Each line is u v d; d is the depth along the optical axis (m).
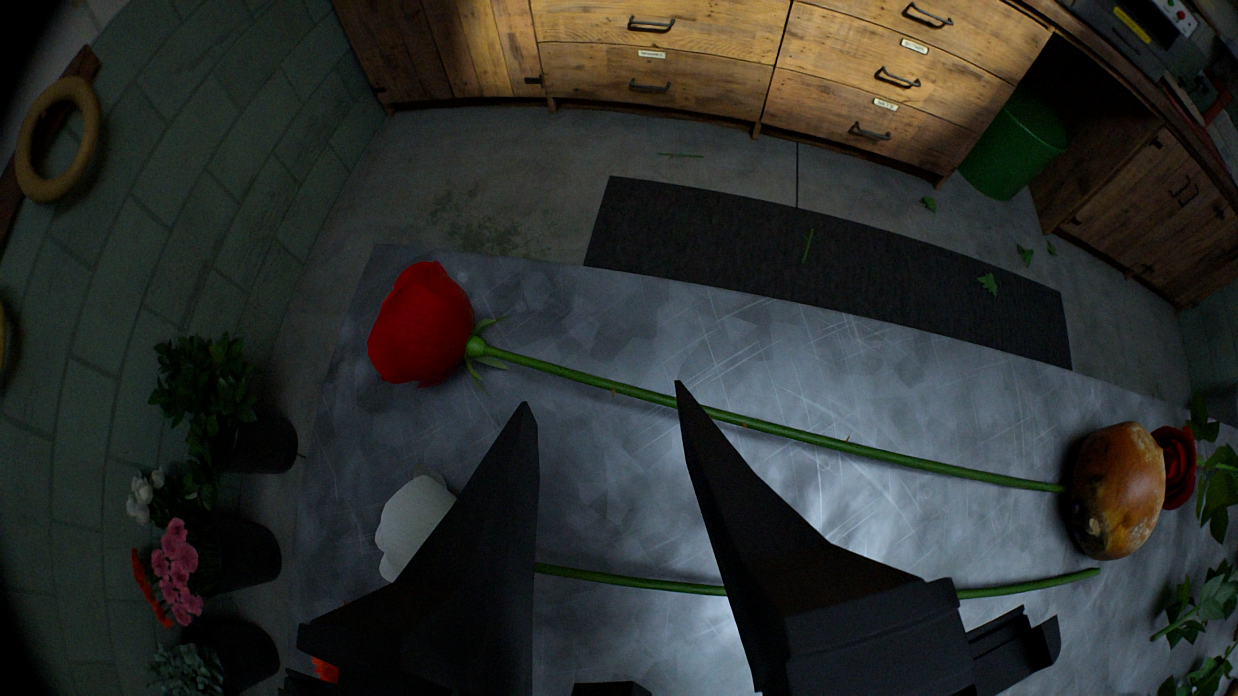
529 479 0.115
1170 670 0.155
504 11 1.004
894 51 0.942
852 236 1.331
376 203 1.327
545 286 0.253
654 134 1.431
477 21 1.035
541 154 1.392
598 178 1.363
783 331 0.250
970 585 0.207
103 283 0.403
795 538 0.078
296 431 1.077
